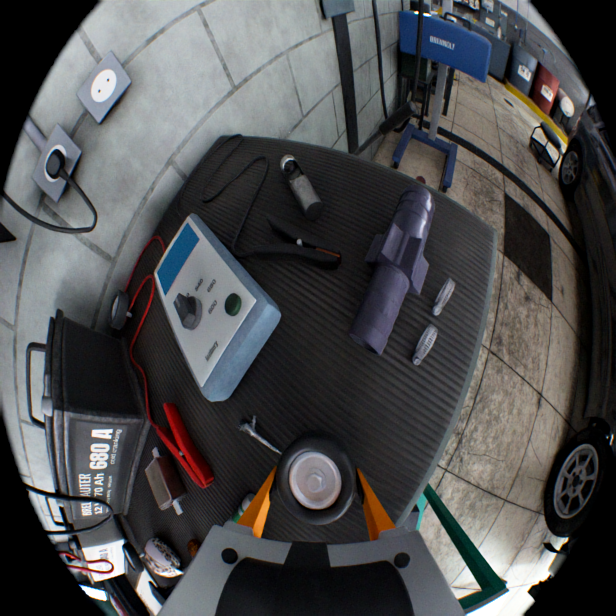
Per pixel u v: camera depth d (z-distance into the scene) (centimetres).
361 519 12.9
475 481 62.8
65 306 16.7
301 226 22.3
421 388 15.0
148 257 30.1
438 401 14.3
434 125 102.0
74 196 13.5
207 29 18.7
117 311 22.5
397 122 34.2
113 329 30.1
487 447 66.3
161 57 15.6
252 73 34.7
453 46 39.1
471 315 15.3
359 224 20.6
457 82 153.2
